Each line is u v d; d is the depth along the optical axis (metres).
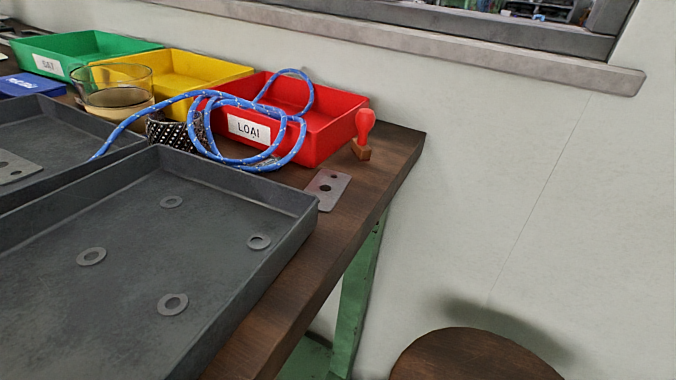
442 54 0.475
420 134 0.544
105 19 0.764
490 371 0.506
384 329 0.838
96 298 0.241
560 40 0.435
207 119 0.416
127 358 0.208
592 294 0.560
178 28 0.684
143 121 0.447
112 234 0.294
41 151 0.391
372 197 0.385
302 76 0.551
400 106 0.555
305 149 0.413
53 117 0.460
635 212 0.476
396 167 0.447
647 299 0.524
